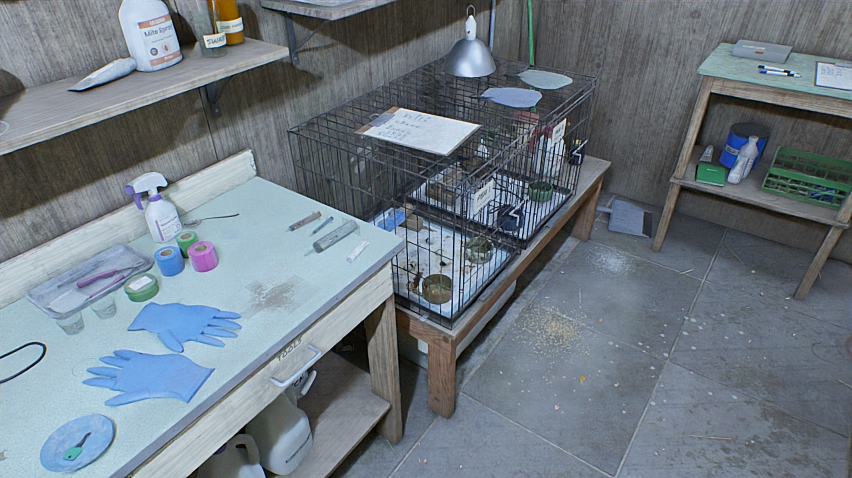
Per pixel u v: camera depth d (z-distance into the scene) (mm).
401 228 2070
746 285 2475
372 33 1840
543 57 2961
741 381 2033
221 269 1253
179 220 1362
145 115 1287
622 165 3001
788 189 2334
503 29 2588
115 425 916
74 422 911
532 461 1779
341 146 1907
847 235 2520
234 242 1339
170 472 960
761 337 2212
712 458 1782
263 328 1096
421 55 2115
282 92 1605
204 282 1216
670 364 2104
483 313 1835
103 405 950
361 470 1761
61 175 1180
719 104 2562
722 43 2413
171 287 1203
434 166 2431
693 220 2907
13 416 934
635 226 2858
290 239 1346
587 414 1924
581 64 2856
